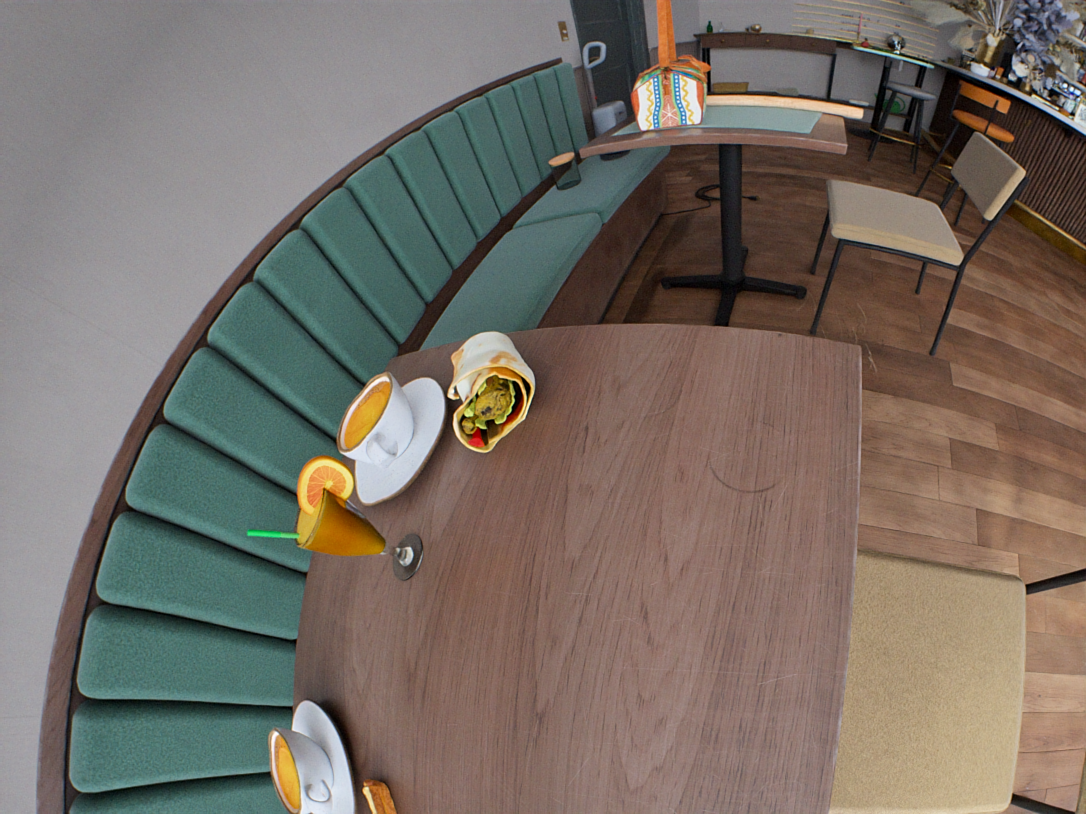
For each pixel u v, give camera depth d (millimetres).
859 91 1716
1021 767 965
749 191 1516
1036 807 477
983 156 563
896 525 1106
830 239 1411
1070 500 1159
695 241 1378
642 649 277
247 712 289
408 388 307
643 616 282
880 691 558
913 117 1890
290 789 160
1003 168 512
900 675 564
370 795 210
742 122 525
